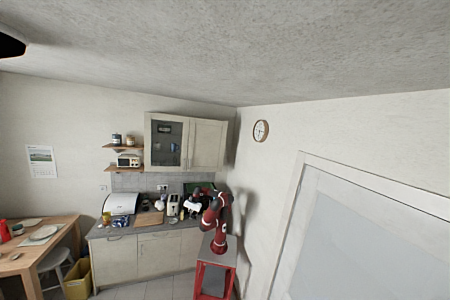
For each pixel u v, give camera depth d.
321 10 0.220
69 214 1.878
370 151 0.630
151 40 0.385
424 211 0.485
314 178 0.881
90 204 1.920
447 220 0.435
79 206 1.887
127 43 0.423
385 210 0.577
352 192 0.688
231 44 0.354
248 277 1.572
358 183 0.652
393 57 0.322
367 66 0.378
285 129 1.141
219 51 0.399
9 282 1.685
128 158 1.787
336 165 0.747
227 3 0.230
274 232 1.203
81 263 1.752
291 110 1.090
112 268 1.627
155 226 1.649
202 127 1.762
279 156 1.192
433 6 0.191
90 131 1.711
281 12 0.234
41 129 1.579
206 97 1.420
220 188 2.442
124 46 0.447
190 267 1.954
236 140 2.100
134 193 1.934
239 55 0.408
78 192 1.842
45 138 1.609
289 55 0.372
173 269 1.880
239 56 0.415
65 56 0.633
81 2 0.271
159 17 0.286
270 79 0.592
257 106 1.576
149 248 1.697
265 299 1.246
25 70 1.163
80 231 1.972
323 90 0.655
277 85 0.668
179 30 0.322
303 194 0.951
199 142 1.800
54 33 0.417
